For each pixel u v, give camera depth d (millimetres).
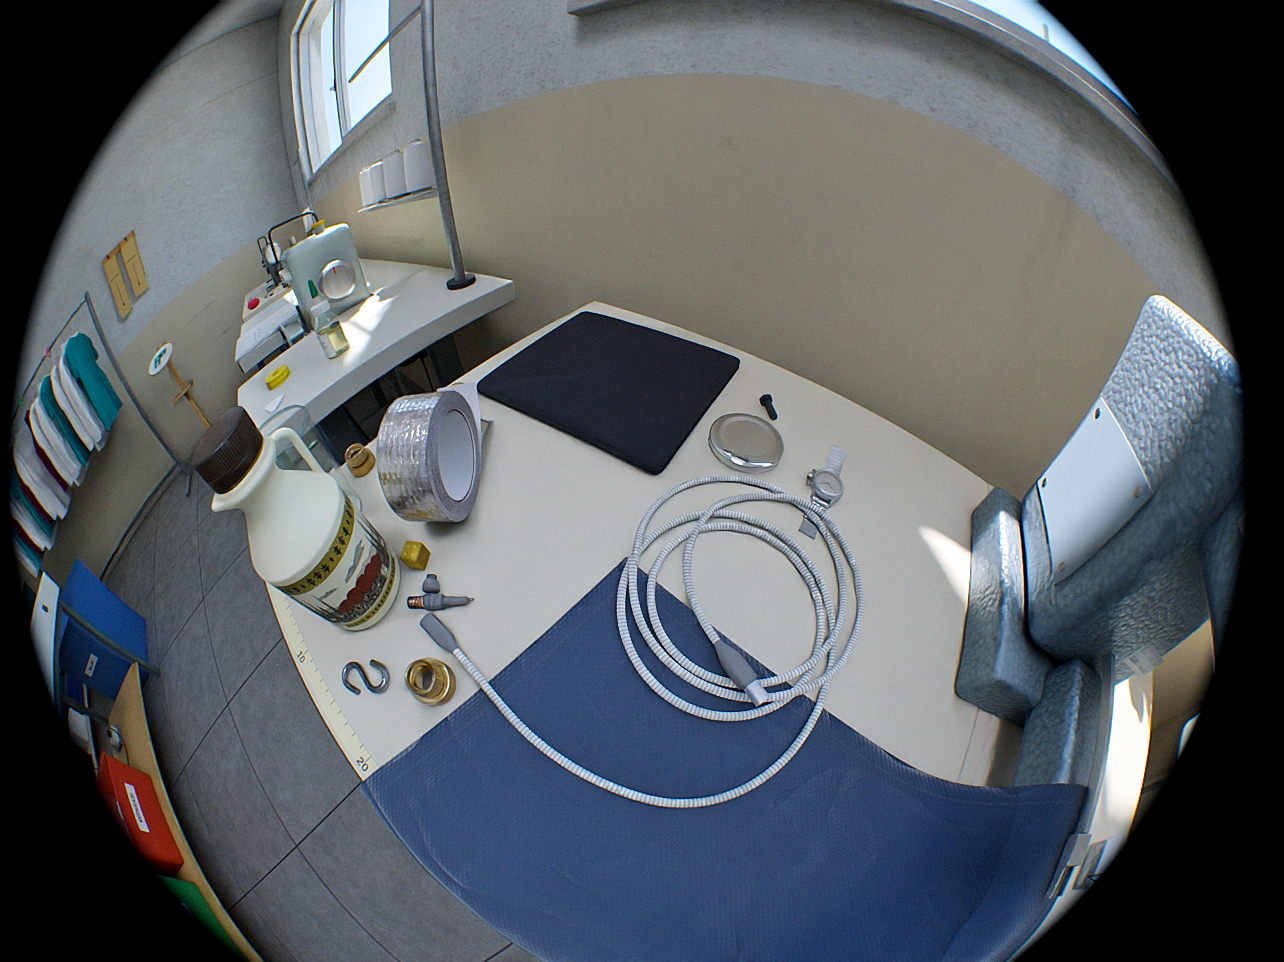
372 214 846
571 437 319
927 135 158
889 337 336
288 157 1027
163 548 855
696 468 296
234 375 1527
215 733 439
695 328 510
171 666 497
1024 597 149
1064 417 203
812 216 305
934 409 343
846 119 201
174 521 989
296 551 132
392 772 133
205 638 666
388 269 770
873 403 401
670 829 129
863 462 303
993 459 309
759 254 377
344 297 552
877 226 266
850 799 126
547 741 163
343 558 160
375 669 180
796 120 234
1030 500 176
